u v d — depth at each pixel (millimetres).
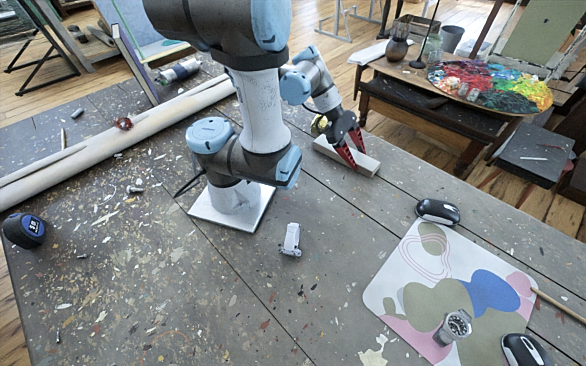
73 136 807
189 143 441
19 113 2263
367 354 412
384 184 639
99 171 702
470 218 567
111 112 887
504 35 2988
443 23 3291
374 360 406
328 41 3046
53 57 2954
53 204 633
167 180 672
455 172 1602
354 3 3938
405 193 618
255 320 450
